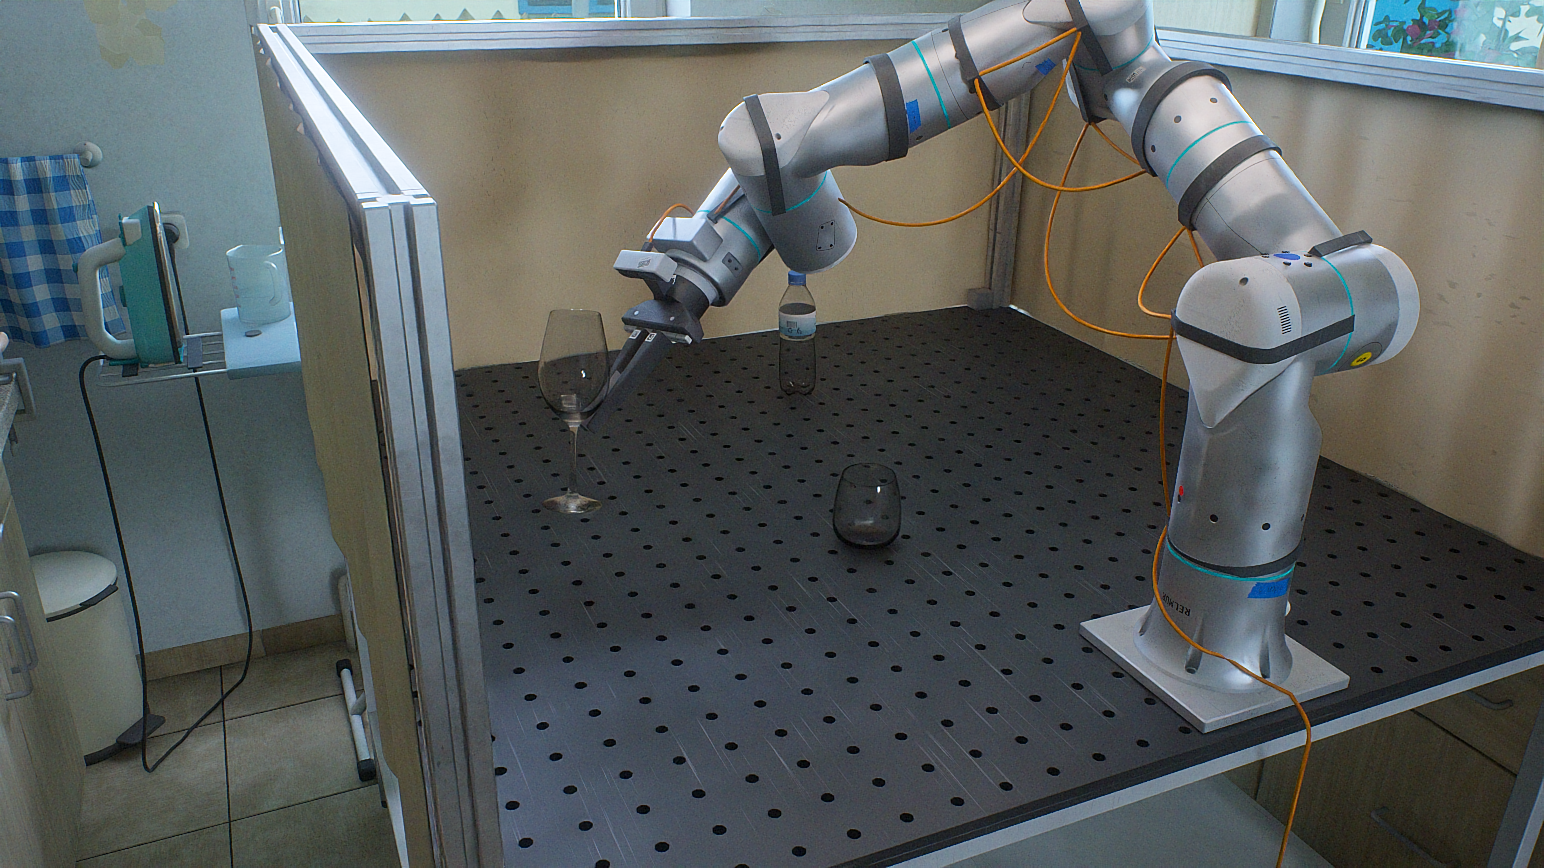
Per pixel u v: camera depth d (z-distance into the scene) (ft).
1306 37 8.395
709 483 5.368
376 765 7.254
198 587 8.519
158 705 8.340
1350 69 5.153
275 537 8.620
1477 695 5.416
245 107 7.499
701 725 3.745
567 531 4.926
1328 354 3.500
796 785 3.489
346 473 3.129
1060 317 7.513
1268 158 3.801
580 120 6.466
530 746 3.638
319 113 3.070
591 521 5.011
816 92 4.237
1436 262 5.082
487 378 6.563
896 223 4.455
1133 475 5.509
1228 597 3.791
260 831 7.204
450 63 6.079
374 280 2.123
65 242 7.077
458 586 2.421
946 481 5.422
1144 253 6.730
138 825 7.237
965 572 4.658
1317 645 4.214
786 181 4.274
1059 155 7.240
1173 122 3.951
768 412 6.161
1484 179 4.818
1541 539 4.820
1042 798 3.455
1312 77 5.307
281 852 7.044
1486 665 4.211
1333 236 3.660
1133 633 4.147
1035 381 6.638
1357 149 5.348
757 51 6.718
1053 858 6.050
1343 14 8.130
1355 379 5.507
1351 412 5.556
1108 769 3.575
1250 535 3.693
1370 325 3.518
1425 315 5.171
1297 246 3.673
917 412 6.189
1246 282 3.429
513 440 5.783
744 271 4.688
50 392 7.639
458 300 6.555
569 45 6.127
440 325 2.203
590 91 6.421
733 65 6.691
